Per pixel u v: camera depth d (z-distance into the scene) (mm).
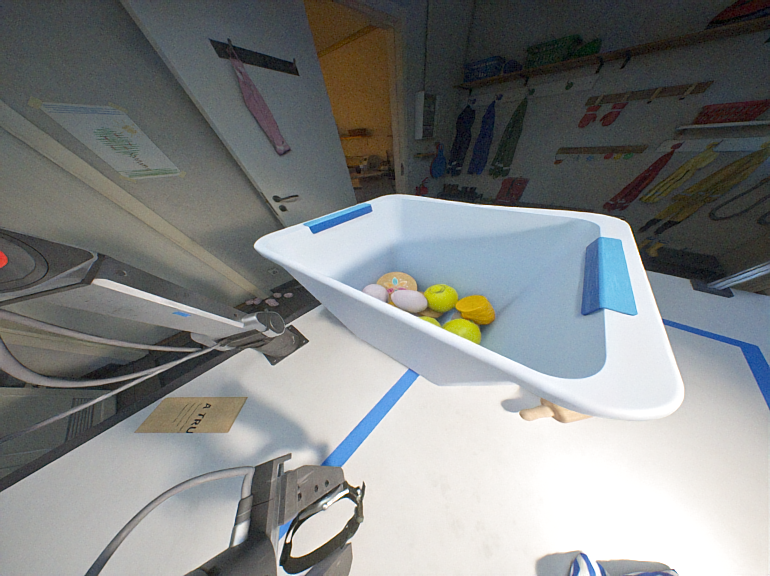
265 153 947
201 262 1246
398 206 315
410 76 1453
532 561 191
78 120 679
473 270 324
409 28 1260
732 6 942
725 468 234
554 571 186
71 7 578
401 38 1252
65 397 875
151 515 230
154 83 742
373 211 294
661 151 1442
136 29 662
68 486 255
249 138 869
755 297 451
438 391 324
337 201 1496
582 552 194
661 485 226
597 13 1223
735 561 185
